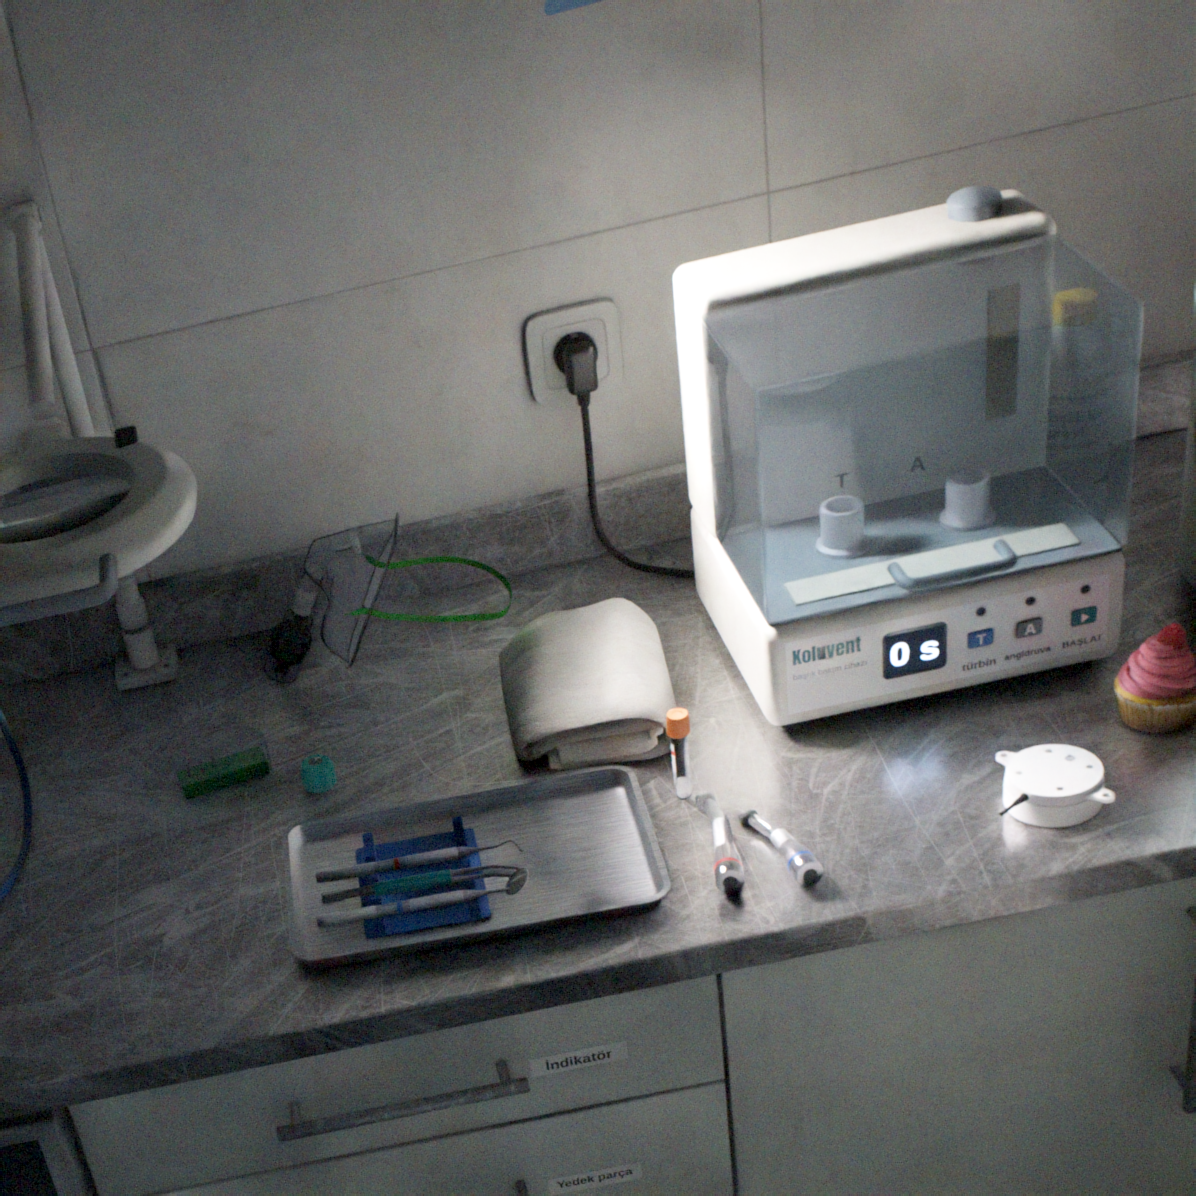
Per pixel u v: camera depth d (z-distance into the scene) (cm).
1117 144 173.3
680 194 173.4
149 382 180.4
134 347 178.4
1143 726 152.7
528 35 164.9
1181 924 149.9
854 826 151.6
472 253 175.3
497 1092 150.8
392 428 184.4
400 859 157.2
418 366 181.1
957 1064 156.9
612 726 163.4
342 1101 155.0
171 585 190.3
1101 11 166.7
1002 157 173.3
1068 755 148.2
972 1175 164.3
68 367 171.6
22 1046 151.8
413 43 164.7
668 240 175.7
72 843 171.9
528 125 169.2
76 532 130.0
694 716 167.4
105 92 165.4
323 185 171.0
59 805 177.1
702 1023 152.7
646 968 145.3
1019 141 172.6
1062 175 174.6
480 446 186.0
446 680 179.9
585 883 152.8
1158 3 166.6
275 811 169.3
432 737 173.1
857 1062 156.1
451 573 191.4
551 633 173.7
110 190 170.1
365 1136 157.4
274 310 177.2
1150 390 184.9
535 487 188.8
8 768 183.8
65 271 174.0
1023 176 174.4
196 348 178.8
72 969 158.0
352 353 180.0
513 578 191.7
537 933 149.5
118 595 186.3
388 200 172.1
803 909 145.4
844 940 144.9
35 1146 152.2
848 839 150.5
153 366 179.5
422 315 178.3
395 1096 155.1
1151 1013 155.0
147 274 174.6
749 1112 158.5
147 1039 149.3
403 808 163.1
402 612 191.0
